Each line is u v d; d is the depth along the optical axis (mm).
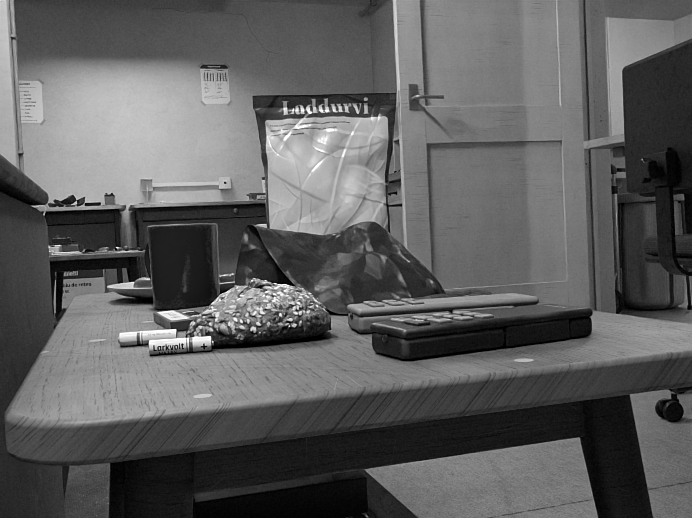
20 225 786
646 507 522
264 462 462
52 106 5449
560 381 420
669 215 1814
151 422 354
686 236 1902
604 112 3577
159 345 526
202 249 853
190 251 845
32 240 904
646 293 3960
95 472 1634
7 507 583
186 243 843
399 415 391
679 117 1772
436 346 463
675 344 471
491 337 480
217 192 5816
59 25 5453
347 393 384
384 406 389
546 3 3436
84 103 5514
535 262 3449
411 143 3275
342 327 631
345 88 6112
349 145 961
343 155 958
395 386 392
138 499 428
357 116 969
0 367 589
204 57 5768
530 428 518
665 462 1538
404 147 3267
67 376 461
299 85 5997
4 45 3191
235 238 5864
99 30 5536
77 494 1497
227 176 5837
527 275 3440
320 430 379
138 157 5635
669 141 1816
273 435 371
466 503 1365
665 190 1823
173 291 845
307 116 956
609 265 3600
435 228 3323
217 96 5801
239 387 403
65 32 5466
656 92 1858
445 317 493
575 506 1326
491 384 407
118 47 5578
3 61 3191
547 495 1385
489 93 3375
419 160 3285
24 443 354
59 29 5454
